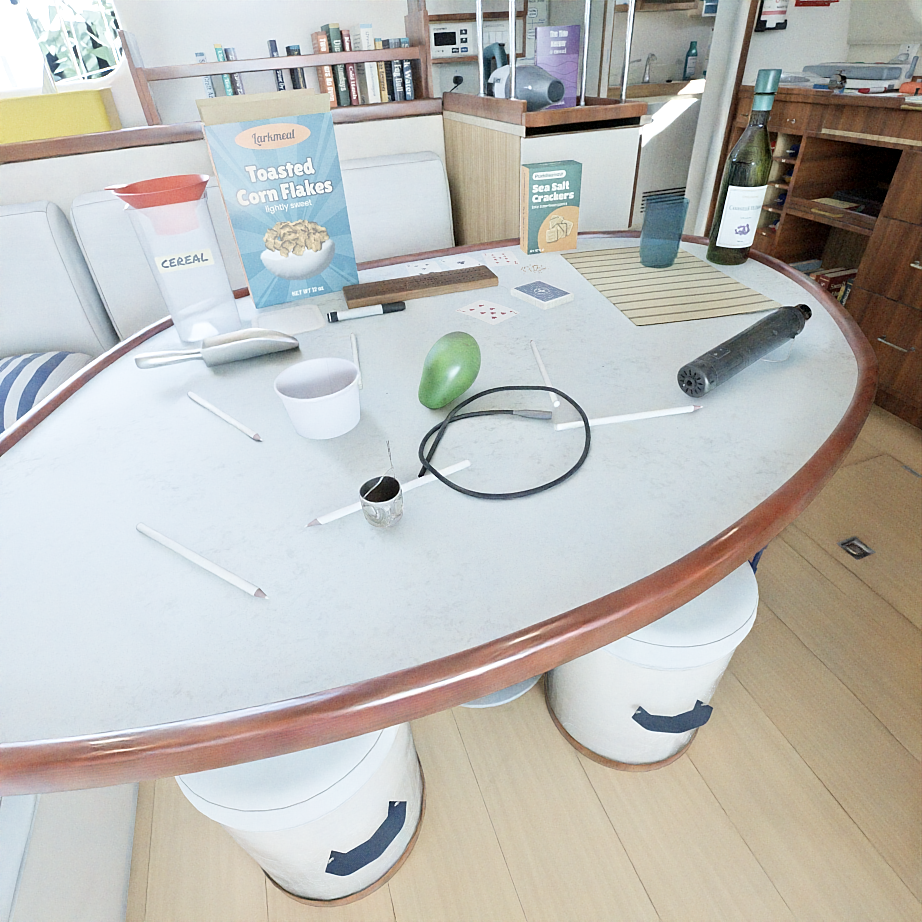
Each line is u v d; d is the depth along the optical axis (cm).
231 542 48.0
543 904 81.1
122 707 36.0
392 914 81.1
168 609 42.4
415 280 94.8
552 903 81.2
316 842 65.8
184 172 138.7
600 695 84.6
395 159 145.3
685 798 91.6
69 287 130.3
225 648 39.3
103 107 128.0
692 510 48.1
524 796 93.4
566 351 73.8
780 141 187.9
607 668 79.5
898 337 163.6
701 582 42.4
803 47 197.0
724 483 50.7
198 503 52.5
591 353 73.0
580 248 109.9
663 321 79.4
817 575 127.5
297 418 58.6
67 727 35.0
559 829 89.1
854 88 187.6
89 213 126.1
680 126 311.6
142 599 43.3
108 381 74.4
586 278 95.4
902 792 89.8
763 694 105.3
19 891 62.2
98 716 35.5
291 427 62.4
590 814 90.6
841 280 187.7
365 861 67.9
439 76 163.9
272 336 80.7
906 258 155.7
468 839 88.7
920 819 86.4
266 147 80.6
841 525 139.9
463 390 62.5
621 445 56.3
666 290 88.9
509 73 109.9
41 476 57.5
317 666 37.8
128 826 90.4
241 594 43.2
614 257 103.7
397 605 41.6
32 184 129.3
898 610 118.5
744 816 88.8
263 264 89.5
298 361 75.9
